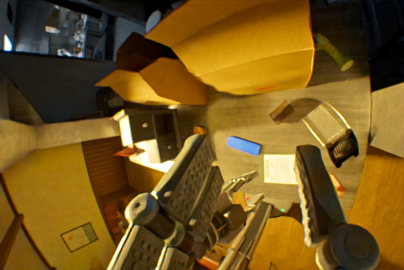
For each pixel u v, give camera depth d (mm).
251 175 285
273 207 1180
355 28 175
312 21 229
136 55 682
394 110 128
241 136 426
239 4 108
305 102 298
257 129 392
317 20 221
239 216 195
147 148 549
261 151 396
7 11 1496
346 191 257
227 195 225
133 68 832
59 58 1105
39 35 2643
